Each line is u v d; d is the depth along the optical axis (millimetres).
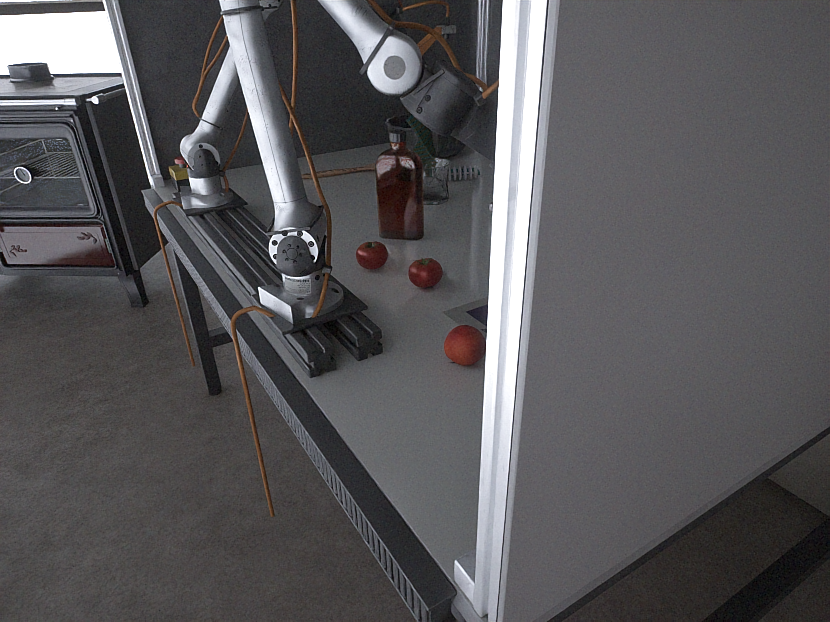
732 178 349
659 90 282
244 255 1026
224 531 1425
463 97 691
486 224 1240
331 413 701
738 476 583
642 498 479
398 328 872
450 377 760
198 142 1182
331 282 871
